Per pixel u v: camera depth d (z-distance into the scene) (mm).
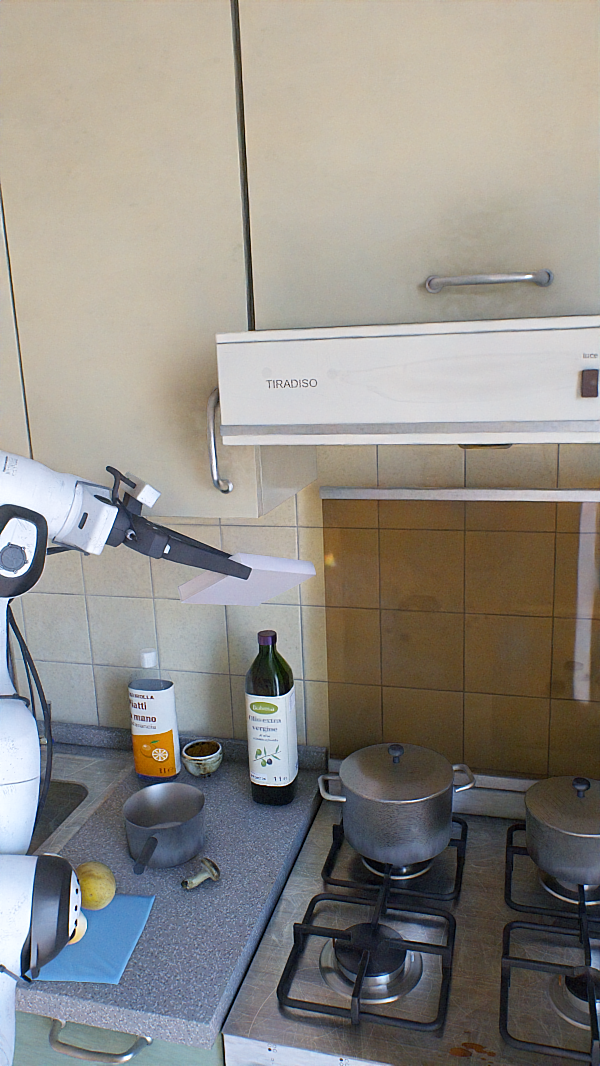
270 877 1230
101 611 1615
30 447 1185
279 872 1243
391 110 947
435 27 915
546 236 935
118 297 1090
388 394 886
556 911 1152
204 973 1046
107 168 1053
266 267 1028
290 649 1524
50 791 1541
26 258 1112
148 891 1210
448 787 1232
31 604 1655
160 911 1165
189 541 1162
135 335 1096
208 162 1017
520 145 920
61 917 847
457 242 962
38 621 1660
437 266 974
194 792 1349
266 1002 1034
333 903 1211
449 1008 1013
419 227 969
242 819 1384
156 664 1609
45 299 1119
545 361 835
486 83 915
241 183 1017
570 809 1183
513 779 1393
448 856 1311
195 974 1045
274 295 1034
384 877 1211
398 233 977
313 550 1465
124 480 1046
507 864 1259
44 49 1039
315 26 948
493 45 904
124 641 1617
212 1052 1028
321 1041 973
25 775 937
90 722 1685
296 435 924
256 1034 986
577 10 875
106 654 1635
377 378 885
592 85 888
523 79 904
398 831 1210
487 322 842
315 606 1490
